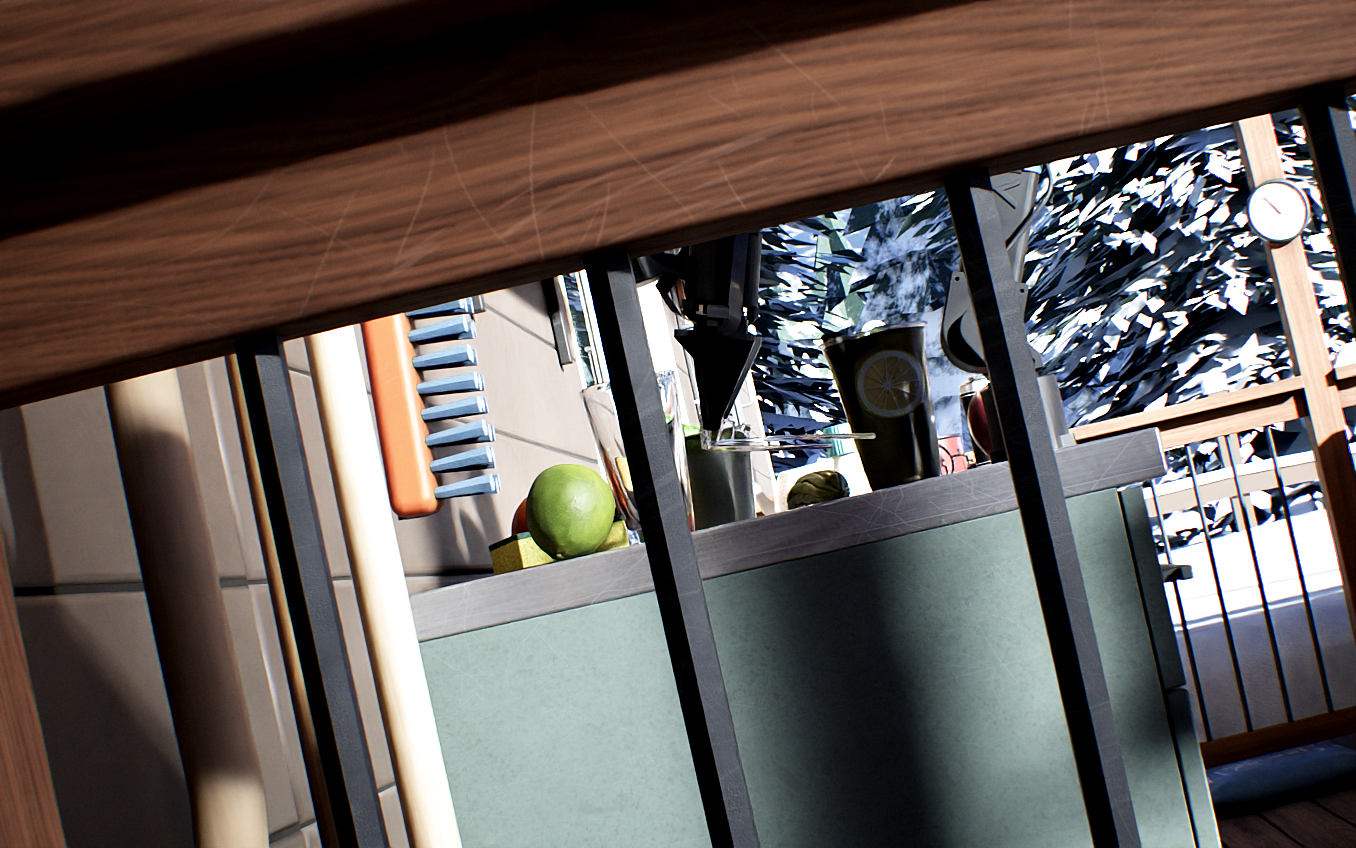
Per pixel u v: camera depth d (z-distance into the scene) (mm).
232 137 703
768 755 1725
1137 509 1713
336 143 699
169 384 955
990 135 682
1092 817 682
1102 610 1709
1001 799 1708
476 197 695
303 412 1613
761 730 1727
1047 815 1704
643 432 697
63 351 703
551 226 692
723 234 716
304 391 1630
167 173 704
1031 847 1704
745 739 1727
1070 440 1749
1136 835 680
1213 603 7840
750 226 712
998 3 684
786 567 1732
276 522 708
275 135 701
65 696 1033
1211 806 1695
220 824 932
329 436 1400
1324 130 686
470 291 717
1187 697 1702
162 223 703
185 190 703
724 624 1734
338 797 701
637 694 1736
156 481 944
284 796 1349
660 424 700
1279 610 6621
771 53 689
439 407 1644
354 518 1393
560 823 1736
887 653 1722
